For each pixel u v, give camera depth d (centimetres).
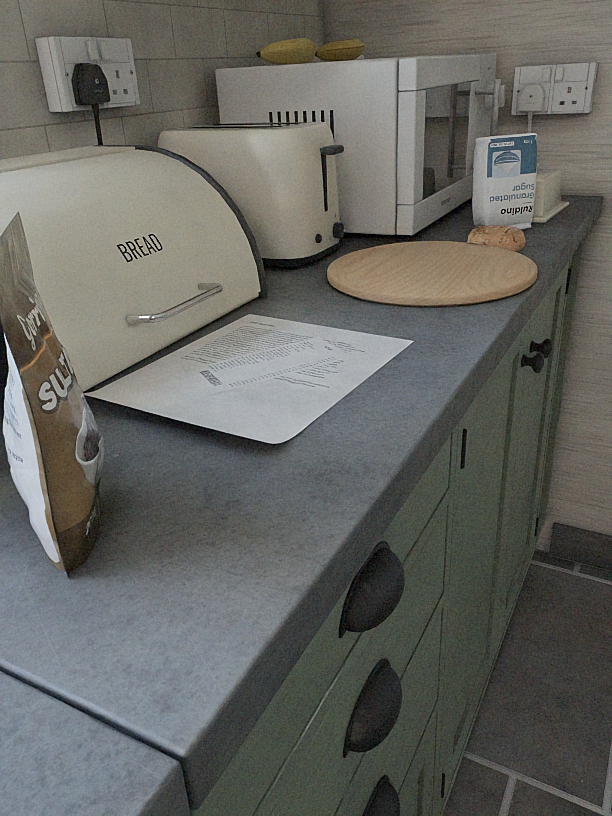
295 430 54.5
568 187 140.0
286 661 36.7
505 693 139.4
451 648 91.6
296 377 63.9
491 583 118.3
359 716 57.4
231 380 63.9
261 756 42.3
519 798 119.7
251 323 78.6
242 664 33.3
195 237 77.1
